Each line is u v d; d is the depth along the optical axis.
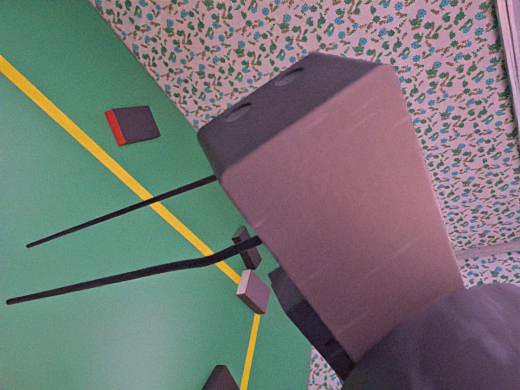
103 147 0.638
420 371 0.058
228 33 0.698
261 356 0.861
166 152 0.775
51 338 0.479
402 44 0.651
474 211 0.903
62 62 0.613
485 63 0.647
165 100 0.819
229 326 0.793
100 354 0.530
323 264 0.053
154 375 0.597
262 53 0.714
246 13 0.664
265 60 0.723
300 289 0.054
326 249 0.052
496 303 0.064
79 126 0.607
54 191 0.539
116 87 0.703
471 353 0.057
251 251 0.904
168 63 0.769
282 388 0.897
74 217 0.555
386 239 0.055
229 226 0.897
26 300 0.240
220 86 0.785
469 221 0.931
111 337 0.552
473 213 0.909
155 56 0.762
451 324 0.062
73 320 0.510
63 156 0.567
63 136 0.577
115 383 0.537
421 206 0.055
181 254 0.729
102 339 0.539
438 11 0.602
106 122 0.659
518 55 0.610
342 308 0.059
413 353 0.061
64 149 0.572
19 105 0.529
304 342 1.055
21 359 0.444
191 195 0.806
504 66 0.645
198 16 0.685
